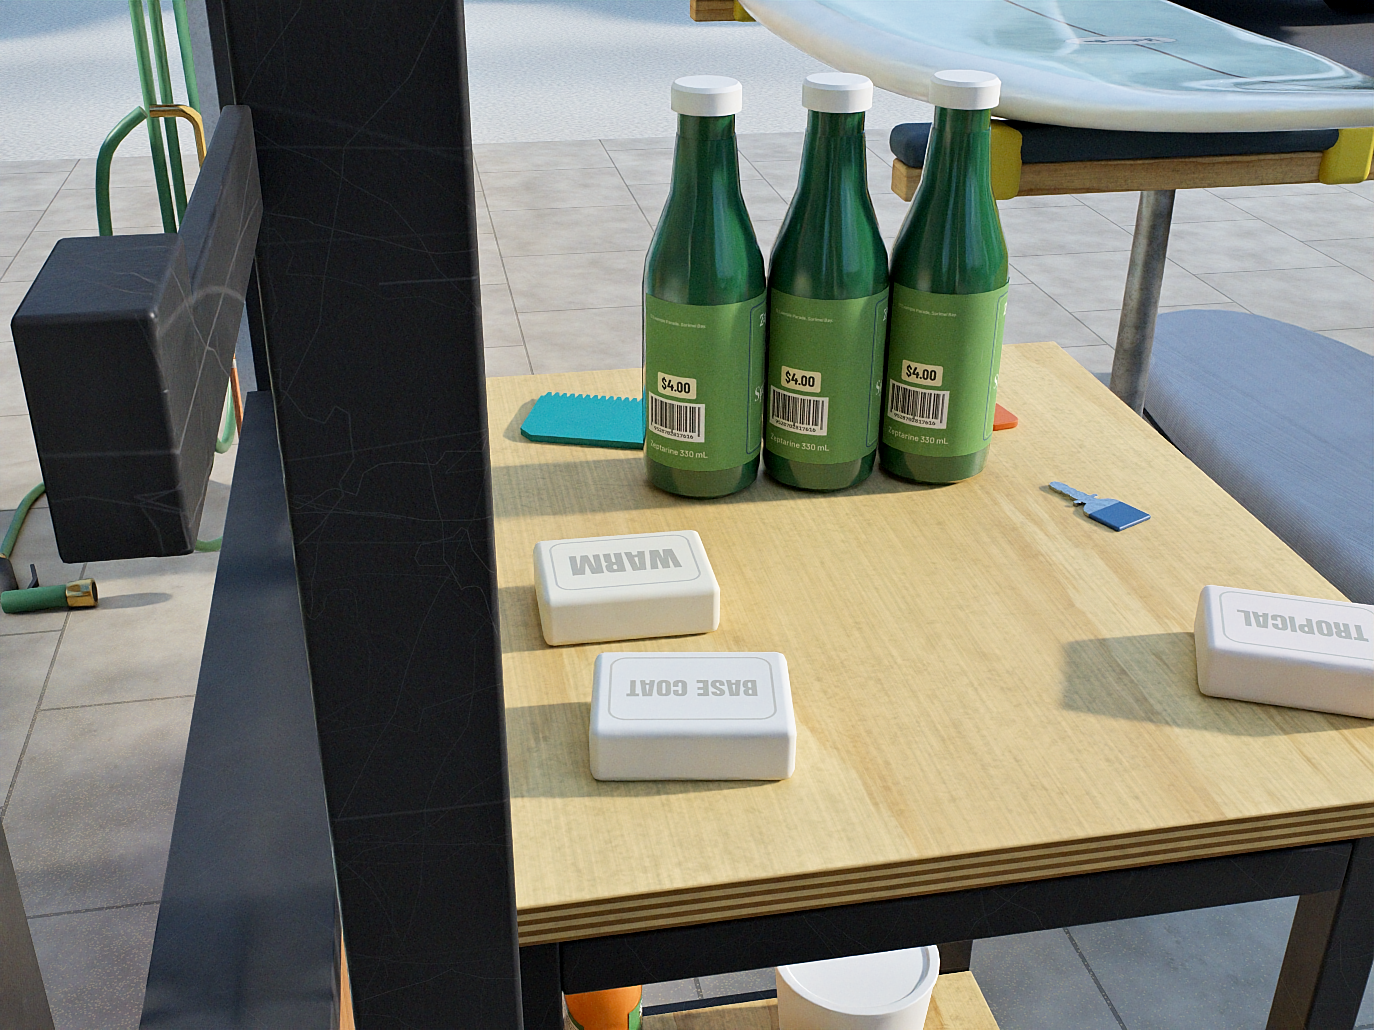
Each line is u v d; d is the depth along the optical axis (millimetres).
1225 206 4078
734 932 551
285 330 289
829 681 609
